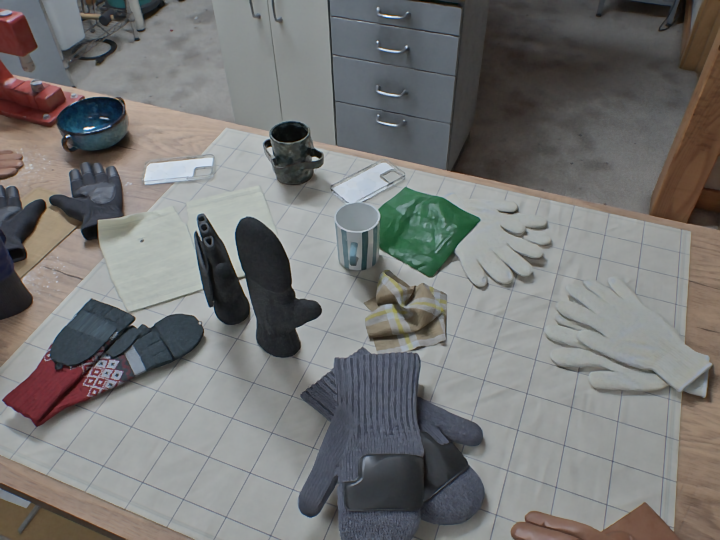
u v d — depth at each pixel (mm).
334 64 2431
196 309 1101
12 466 906
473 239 1176
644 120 3009
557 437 917
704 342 1030
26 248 1214
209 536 830
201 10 3945
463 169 2779
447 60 2242
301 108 2640
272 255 856
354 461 837
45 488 882
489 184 1321
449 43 2195
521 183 2704
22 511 1630
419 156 2580
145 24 3828
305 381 993
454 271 1150
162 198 1311
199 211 1274
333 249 1196
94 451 918
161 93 3274
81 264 1185
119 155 1420
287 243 1210
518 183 2704
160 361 1003
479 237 1181
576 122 3010
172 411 961
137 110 1547
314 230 1234
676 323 1056
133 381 1000
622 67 3353
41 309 1110
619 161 2794
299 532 831
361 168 1366
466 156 2844
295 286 1133
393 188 1317
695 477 872
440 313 1067
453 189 1310
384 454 837
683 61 3306
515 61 3422
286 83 2581
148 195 1321
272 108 2700
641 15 3765
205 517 848
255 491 871
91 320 1053
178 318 1061
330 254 1187
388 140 2584
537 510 844
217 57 3525
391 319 1055
